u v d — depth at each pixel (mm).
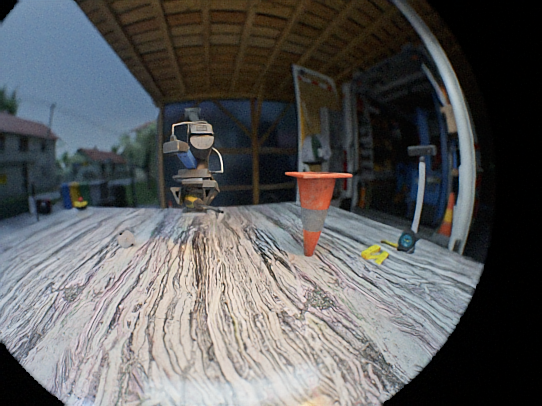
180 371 86
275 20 1215
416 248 188
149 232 555
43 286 128
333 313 155
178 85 2924
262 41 1684
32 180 2530
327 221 582
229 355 119
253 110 3385
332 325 131
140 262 347
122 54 1548
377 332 71
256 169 3517
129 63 1824
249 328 167
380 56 1132
